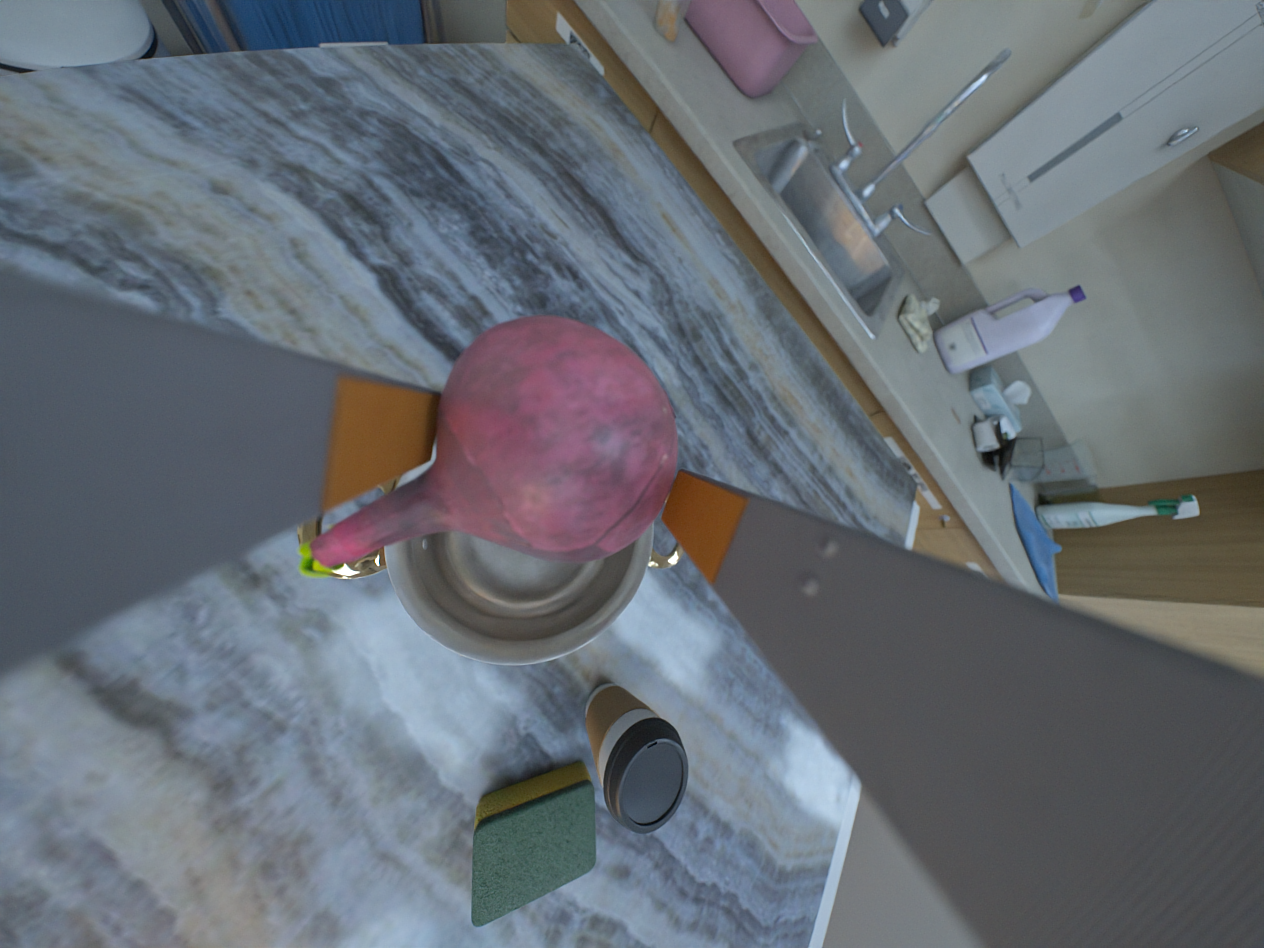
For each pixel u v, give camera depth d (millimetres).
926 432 686
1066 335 808
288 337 240
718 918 282
